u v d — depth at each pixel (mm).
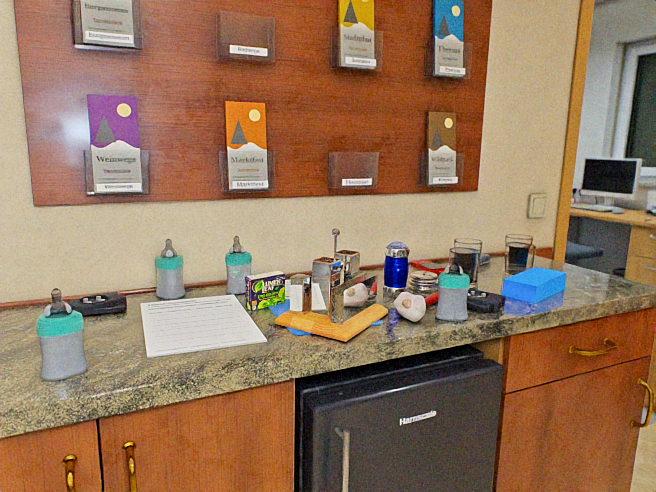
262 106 1241
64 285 1145
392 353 954
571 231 4680
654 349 2428
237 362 843
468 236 1643
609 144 4535
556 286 1264
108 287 1188
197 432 832
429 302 1143
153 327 982
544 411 1218
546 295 1226
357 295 990
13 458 716
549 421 1234
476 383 1064
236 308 1101
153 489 817
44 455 734
